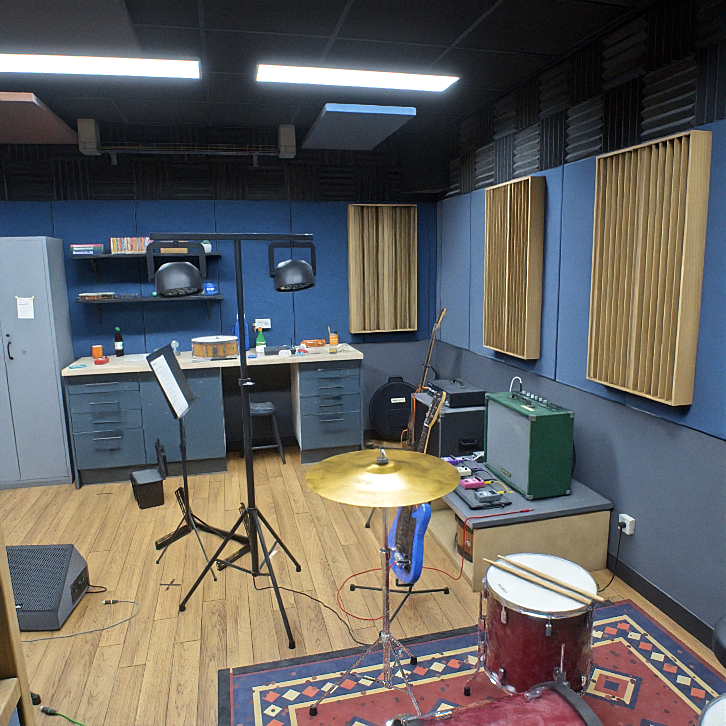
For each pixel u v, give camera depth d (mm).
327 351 4593
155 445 4011
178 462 4349
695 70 2224
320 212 4803
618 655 2280
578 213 3032
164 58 2904
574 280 3108
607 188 2642
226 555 3171
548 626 1719
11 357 3982
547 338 3410
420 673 2213
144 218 4474
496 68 3225
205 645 2405
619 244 2612
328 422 4521
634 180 2482
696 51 2216
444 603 2686
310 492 4043
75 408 4039
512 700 1427
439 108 4077
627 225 2559
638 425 2674
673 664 2213
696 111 2221
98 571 3006
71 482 4248
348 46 2866
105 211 4396
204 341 4316
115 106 3815
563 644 1715
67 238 4361
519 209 3452
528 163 3504
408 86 3466
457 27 2646
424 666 2253
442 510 3617
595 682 2135
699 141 2144
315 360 4371
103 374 4048
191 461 4372
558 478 2925
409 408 5175
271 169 4670
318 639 2440
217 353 4268
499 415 3189
